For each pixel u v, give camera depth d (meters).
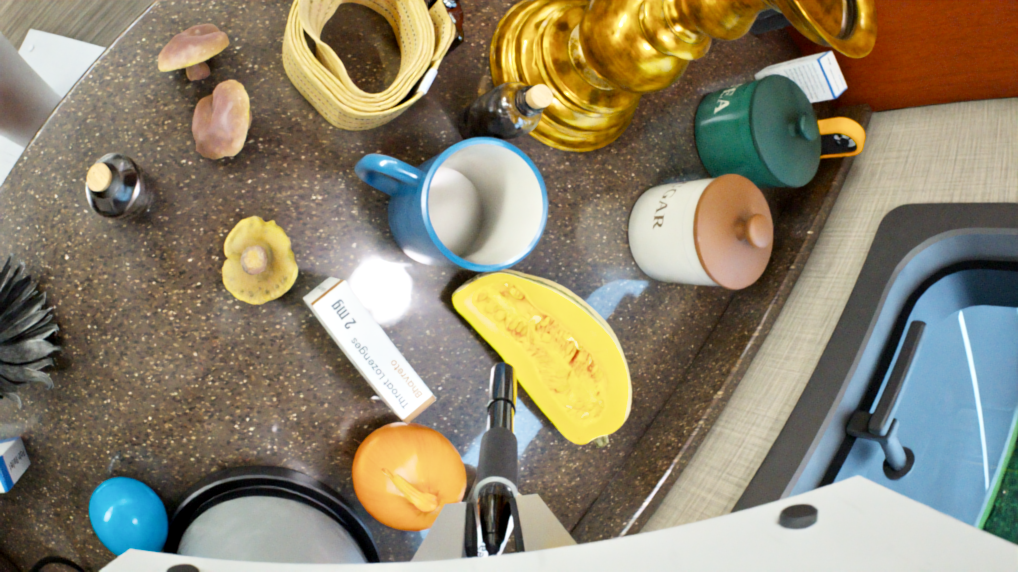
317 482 0.386
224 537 0.288
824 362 0.443
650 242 0.482
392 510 0.347
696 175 0.547
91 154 0.300
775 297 0.530
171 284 0.339
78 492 0.297
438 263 0.377
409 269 0.421
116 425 0.318
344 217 0.396
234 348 0.363
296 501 0.355
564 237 0.480
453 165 0.413
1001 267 0.379
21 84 0.595
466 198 0.432
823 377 0.433
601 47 0.365
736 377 0.506
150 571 0.063
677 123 0.533
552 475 0.488
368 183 0.376
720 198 0.435
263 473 0.357
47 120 0.276
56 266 0.291
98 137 0.301
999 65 0.412
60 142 0.285
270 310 0.374
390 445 0.361
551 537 0.130
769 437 0.444
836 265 0.519
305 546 0.300
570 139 0.466
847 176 0.593
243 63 0.351
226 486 0.343
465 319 0.444
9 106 0.582
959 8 0.404
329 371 0.396
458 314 0.441
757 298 0.548
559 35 0.413
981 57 0.427
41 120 0.754
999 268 0.380
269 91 0.363
